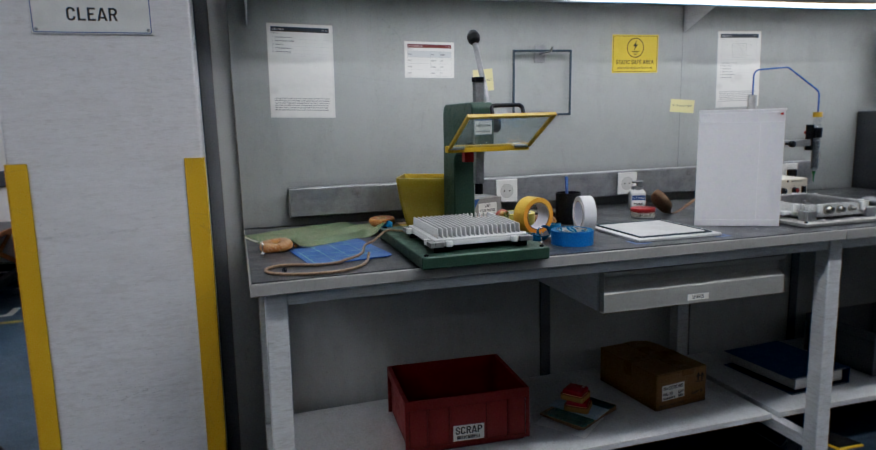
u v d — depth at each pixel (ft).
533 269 5.454
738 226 6.490
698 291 5.995
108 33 5.874
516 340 8.345
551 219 6.383
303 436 6.915
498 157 7.796
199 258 6.388
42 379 6.138
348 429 7.036
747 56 8.617
